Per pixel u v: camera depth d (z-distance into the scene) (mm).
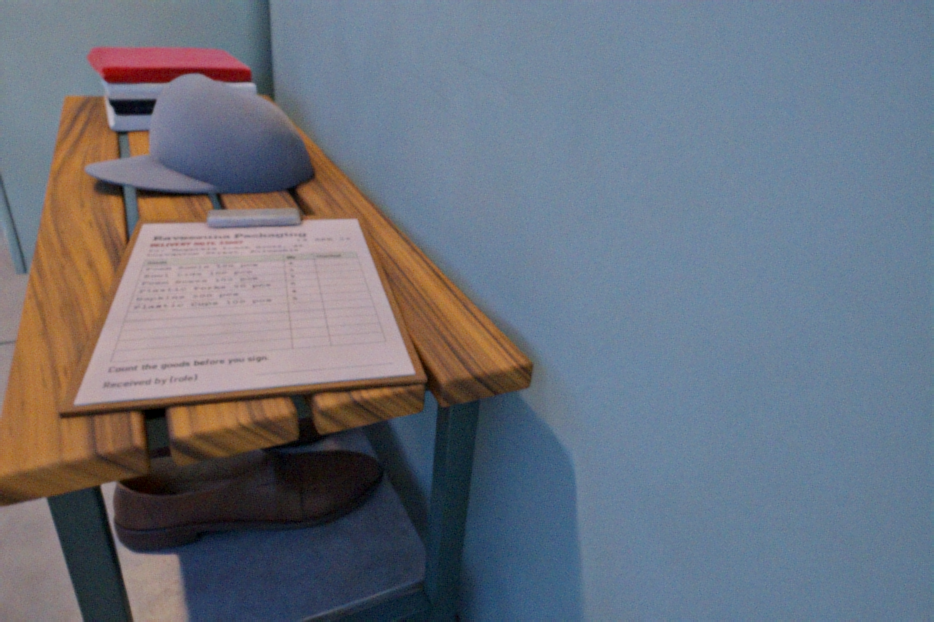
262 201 733
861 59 267
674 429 400
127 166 731
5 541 844
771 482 340
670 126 366
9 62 1121
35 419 382
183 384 414
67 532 439
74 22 1133
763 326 329
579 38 427
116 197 708
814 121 289
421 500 863
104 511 460
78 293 516
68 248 587
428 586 670
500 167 545
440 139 643
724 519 374
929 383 262
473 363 474
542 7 458
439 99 632
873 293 276
